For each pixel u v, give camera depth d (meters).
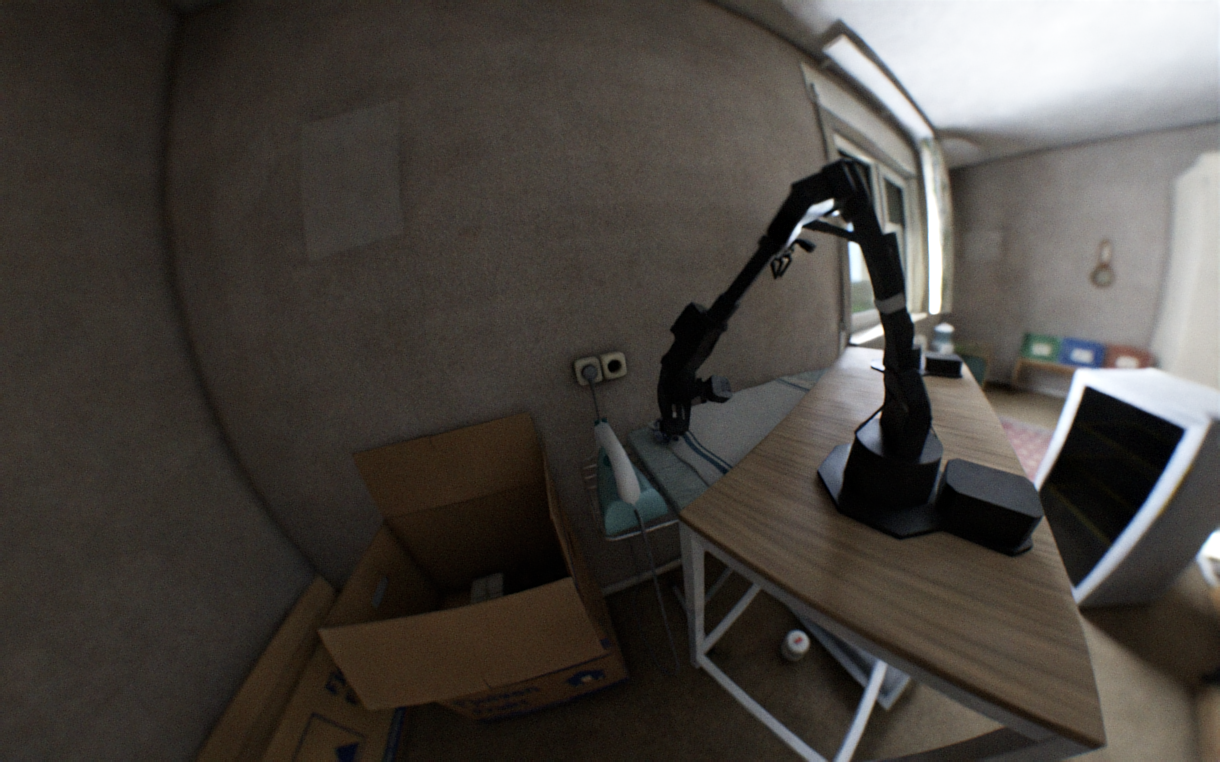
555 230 0.604
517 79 0.461
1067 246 0.805
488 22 0.375
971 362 1.487
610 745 0.366
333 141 0.322
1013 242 1.250
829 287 1.047
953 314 2.025
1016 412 1.159
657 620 0.777
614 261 0.677
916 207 1.477
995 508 0.138
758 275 0.306
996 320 1.578
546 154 0.548
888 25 0.483
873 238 0.214
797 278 0.948
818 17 0.556
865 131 1.012
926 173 1.240
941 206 1.230
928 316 1.866
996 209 1.306
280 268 0.334
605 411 0.752
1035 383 1.256
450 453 0.565
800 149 0.847
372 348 0.480
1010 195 1.138
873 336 1.217
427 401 0.559
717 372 0.875
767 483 0.355
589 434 0.747
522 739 0.361
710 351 0.383
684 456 0.562
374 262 0.446
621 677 0.530
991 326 1.638
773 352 0.964
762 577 0.225
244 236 0.265
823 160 0.910
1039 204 0.926
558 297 0.643
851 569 0.190
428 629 0.265
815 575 0.199
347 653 0.190
